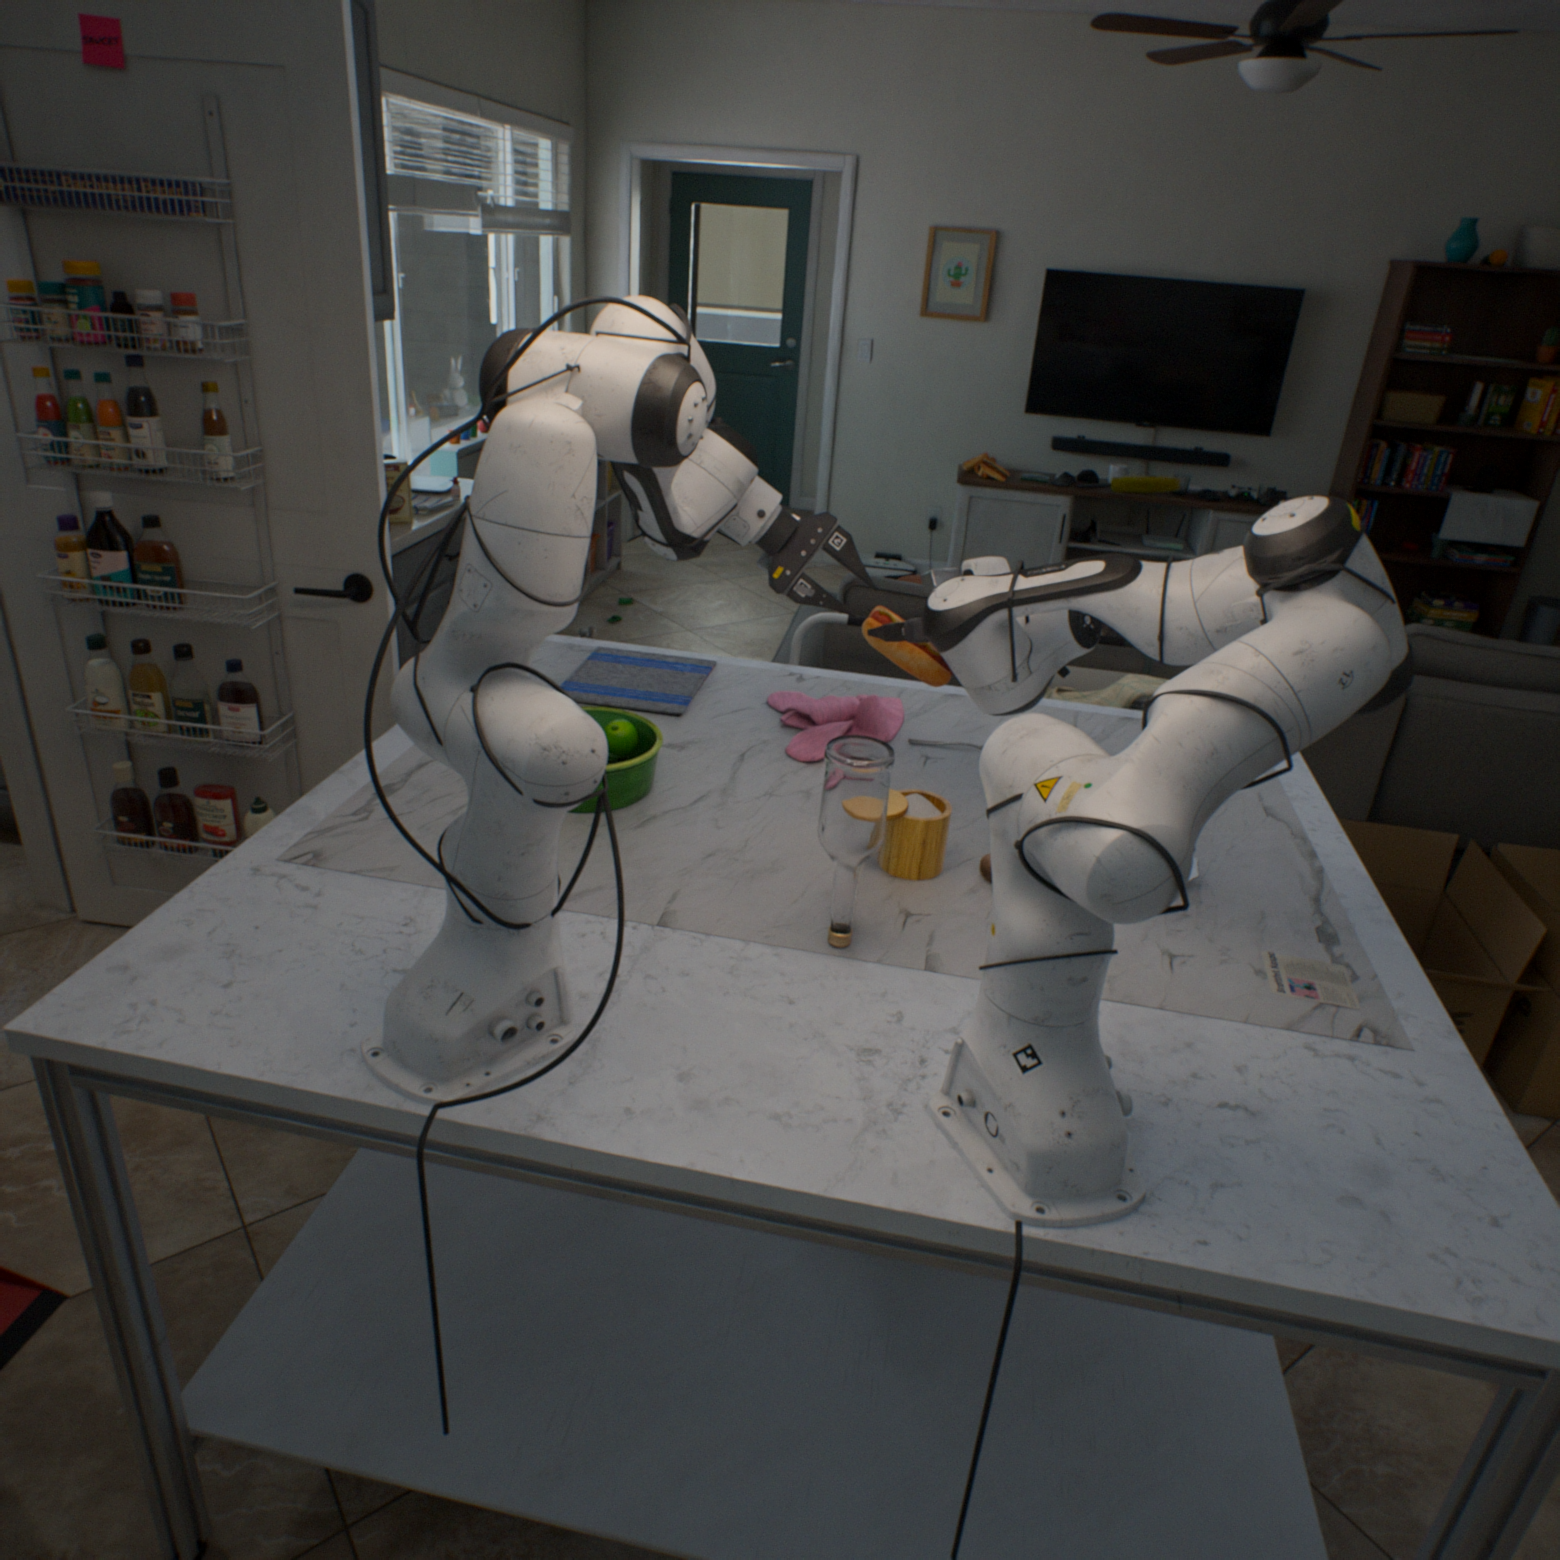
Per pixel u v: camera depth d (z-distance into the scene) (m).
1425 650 2.765
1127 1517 1.401
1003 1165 1.011
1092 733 1.976
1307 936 1.416
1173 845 0.856
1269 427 5.553
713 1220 1.034
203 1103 1.106
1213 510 5.442
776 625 5.244
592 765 0.977
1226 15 4.917
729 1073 1.117
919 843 1.455
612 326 1.072
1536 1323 0.909
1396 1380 1.859
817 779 1.735
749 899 1.410
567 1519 1.353
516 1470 1.402
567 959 1.272
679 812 1.607
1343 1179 1.039
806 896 1.426
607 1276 1.673
